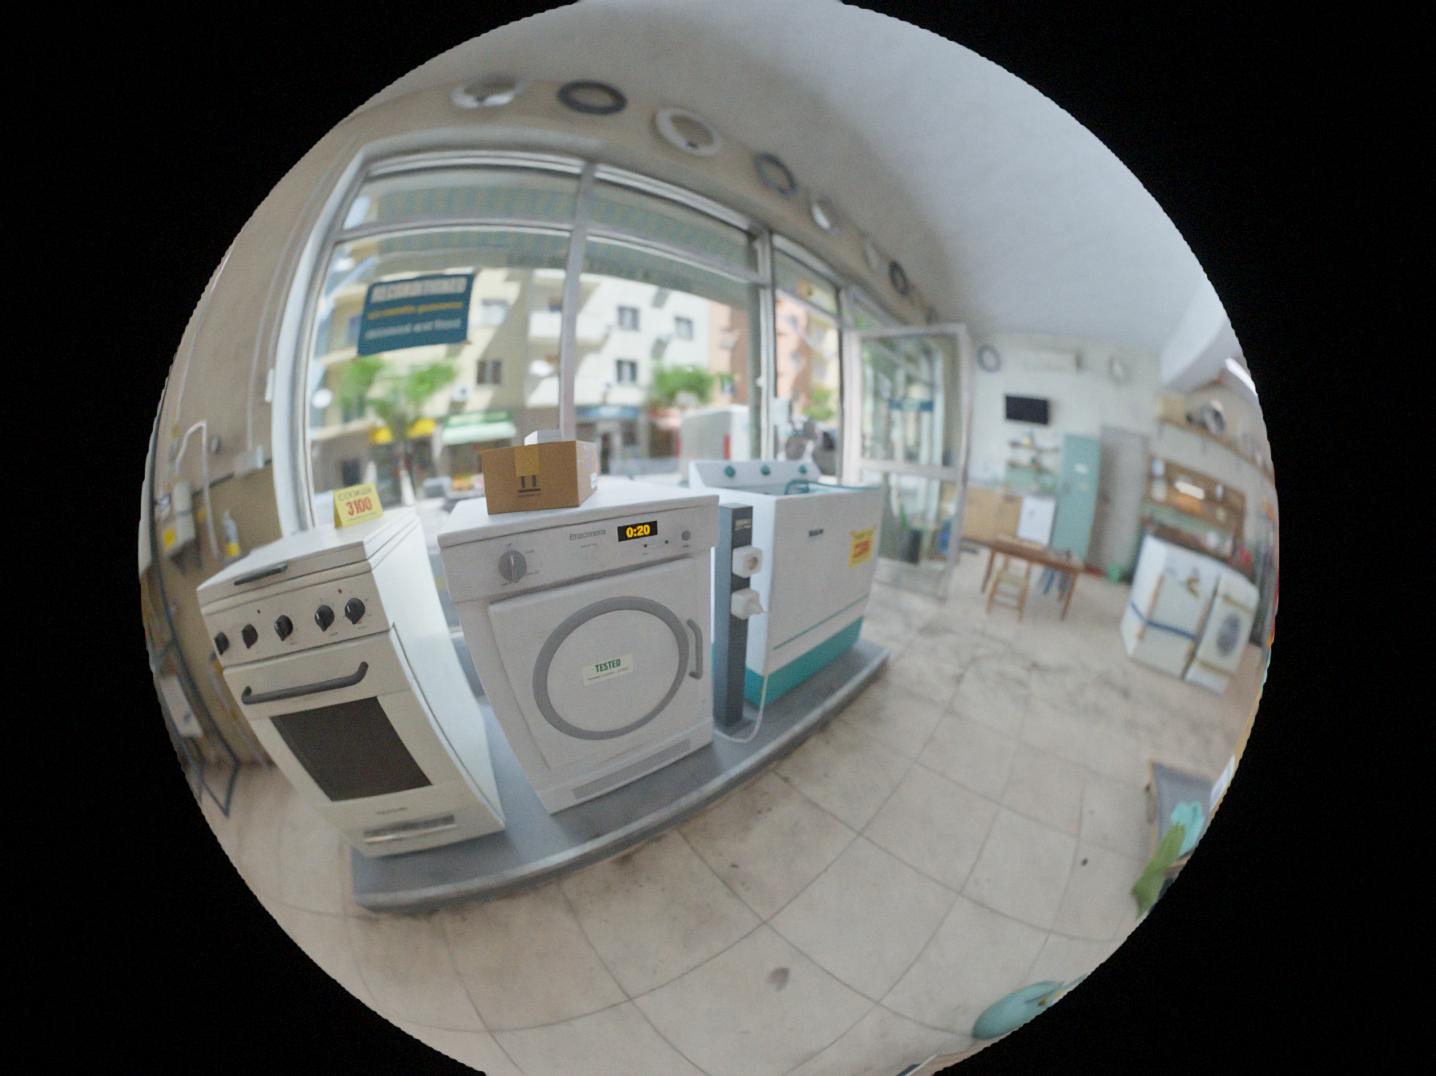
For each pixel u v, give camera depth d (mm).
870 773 945
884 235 1839
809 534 1063
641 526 666
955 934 295
